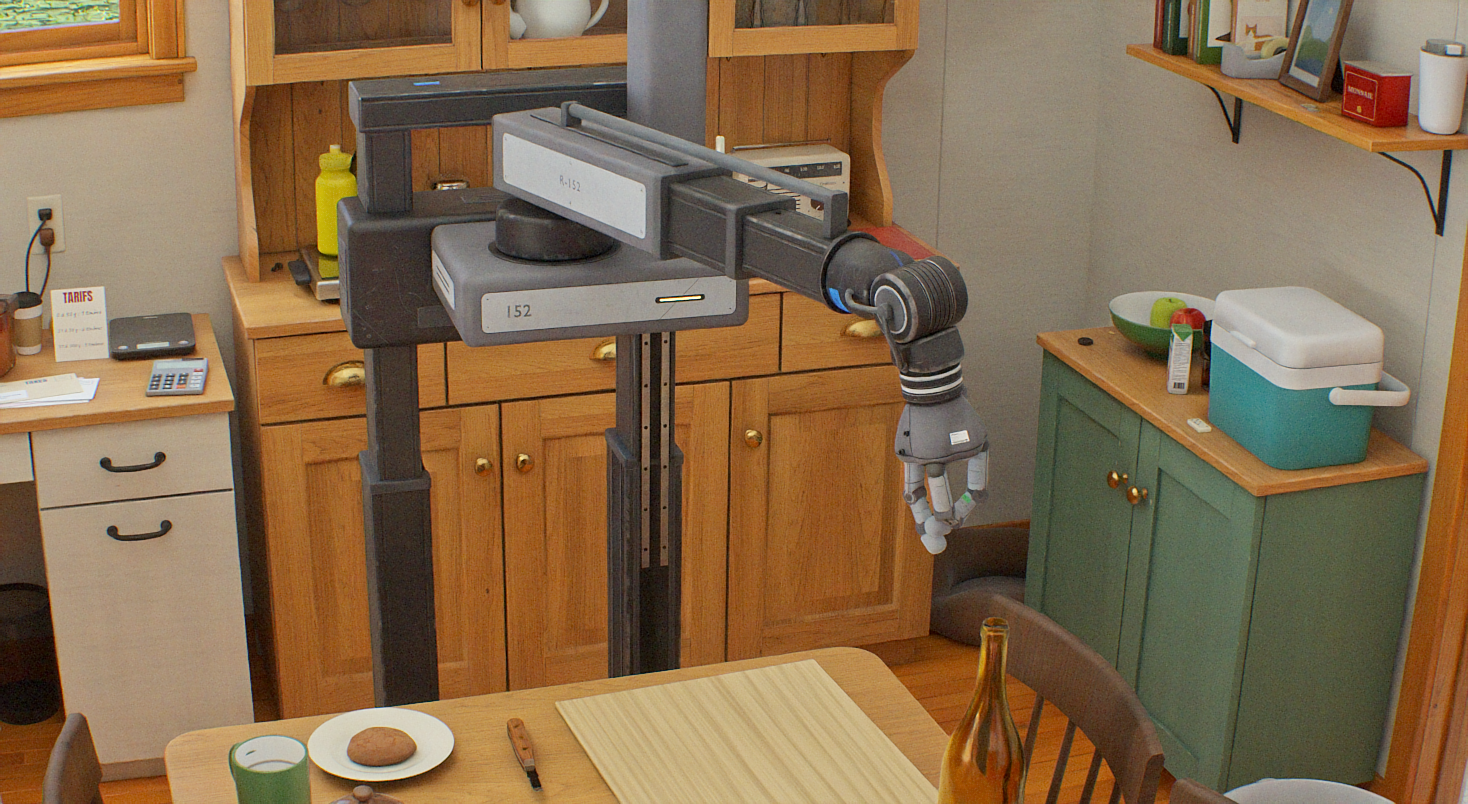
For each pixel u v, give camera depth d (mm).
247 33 3449
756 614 4005
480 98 2592
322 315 3530
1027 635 2433
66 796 2026
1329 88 3482
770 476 3921
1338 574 3384
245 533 4095
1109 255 4415
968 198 4364
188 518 3518
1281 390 3260
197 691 3633
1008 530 4570
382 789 2282
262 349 3507
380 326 2614
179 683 3616
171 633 3579
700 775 2319
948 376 1955
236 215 3871
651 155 2275
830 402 3899
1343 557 3375
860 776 2321
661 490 2854
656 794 2277
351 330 2618
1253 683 3403
